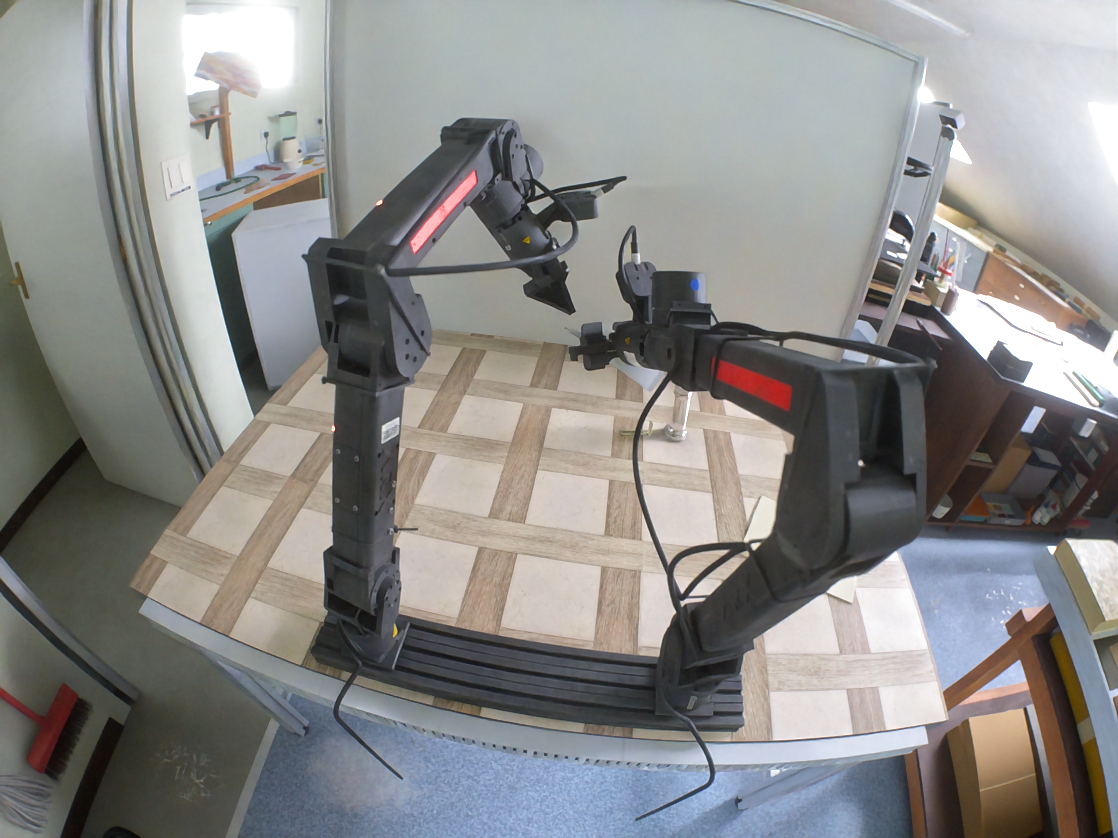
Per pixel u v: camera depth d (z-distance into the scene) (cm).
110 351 108.7
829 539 23.2
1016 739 77.2
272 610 57.0
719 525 77.3
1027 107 187.9
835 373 24.2
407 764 100.8
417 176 40.5
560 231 102.0
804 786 74.5
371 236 35.5
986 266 350.0
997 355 128.1
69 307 99.6
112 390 119.1
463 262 109.0
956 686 86.0
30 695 53.2
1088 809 29.6
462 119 47.1
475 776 100.9
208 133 206.3
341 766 96.7
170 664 105.5
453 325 119.5
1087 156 156.8
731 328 46.0
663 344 49.3
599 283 108.3
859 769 99.6
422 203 37.9
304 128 302.2
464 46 78.8
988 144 283.6
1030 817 55.7
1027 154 232.3
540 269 55.3
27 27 41.5
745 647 42.2
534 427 93.5
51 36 46.8
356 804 89.2
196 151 204.9
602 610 63.8
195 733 91.6
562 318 114.9
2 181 70.1
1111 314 236.6
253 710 102.8
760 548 33.1
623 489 82.4
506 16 74.4
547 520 75.9
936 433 173.5
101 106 66.7
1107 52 78.0
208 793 79.2
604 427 95.2
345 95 86.0
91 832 52.5
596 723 50.3
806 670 56.3
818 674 55.7
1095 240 206.7
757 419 101.5
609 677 53.0
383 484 43.7
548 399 100.8
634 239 57.4
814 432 24.8
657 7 70.2
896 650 57.6
